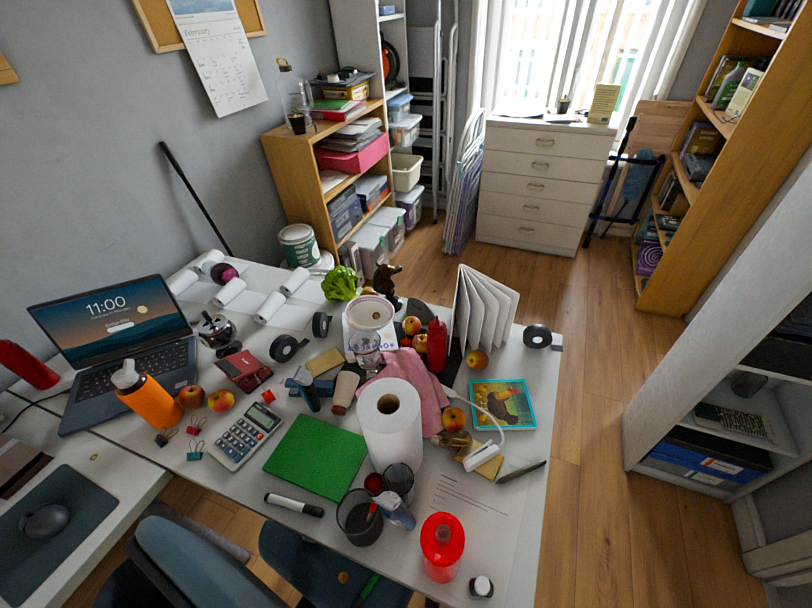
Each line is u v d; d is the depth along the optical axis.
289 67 1.523
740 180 1.547
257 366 0.952
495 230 2.646
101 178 1.103
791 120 1.362
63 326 0.951
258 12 1.472
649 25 2.047
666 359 1.319
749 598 1.157
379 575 0.860
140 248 1.259
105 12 1.022
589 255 2.622
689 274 1.907
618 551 1.263
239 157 1.564
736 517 1.306
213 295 1.261
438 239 2.851
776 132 1.401
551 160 2.174
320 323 1.042
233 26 1.380
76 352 0.985
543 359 1.007
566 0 2.192
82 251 1.100
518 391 0.917
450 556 0.510
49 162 0.982
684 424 1.171
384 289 1.115
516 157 2.238
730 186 1.575
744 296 0.943
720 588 1.178
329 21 1.906
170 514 0.893
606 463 1.494
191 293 1.277
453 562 0.518
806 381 0.904
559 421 1.642
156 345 1.065
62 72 0.965
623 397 1.726
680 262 1.881
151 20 1.124
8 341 0.892
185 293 1.279
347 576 0.868
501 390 0.920
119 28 1.060
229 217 1.586
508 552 0.668
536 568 0.649
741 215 1.635
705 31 1.893
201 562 0.525
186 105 1.297
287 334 1.018
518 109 2.271
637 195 2.466
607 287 2.345
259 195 1.722
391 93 2.159
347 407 0.910
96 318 0.975
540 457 0.800
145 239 1.268
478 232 2.712
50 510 0.714
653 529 1.310
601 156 2.060
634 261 2.419
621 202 2.626
